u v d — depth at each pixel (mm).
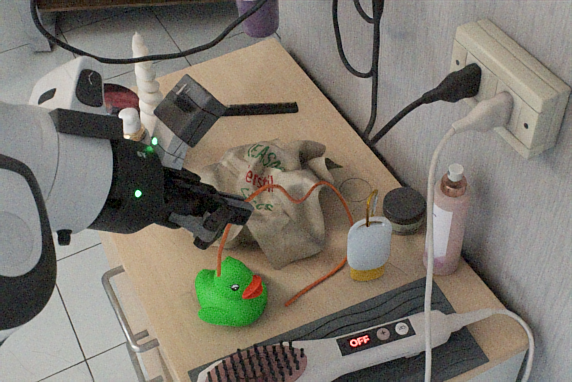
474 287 905
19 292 457
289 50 1255
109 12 2616
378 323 875
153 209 608
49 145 532
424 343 824
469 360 839
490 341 857
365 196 1006
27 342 1770
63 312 1820
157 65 2417
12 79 2401
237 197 719
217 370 792
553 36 671
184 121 608
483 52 710
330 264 936
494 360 843
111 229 606
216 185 988
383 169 1036
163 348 870
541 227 795
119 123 570
